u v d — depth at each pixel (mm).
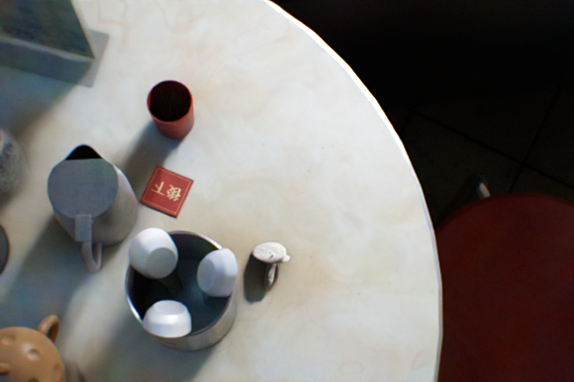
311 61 1190
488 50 1704
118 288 1128
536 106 1958
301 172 1159
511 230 1441
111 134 1168
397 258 1138
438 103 1959
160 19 1201
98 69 1186
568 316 1415
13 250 1137
